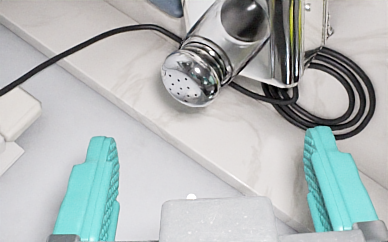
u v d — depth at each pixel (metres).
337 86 0.486
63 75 0.556
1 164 0.480
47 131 0.516
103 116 0.539
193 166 0.531
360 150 0.527
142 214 0.491
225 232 0.130
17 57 0.555
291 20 0.349
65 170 0.498
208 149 0.521
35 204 0.472
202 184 0.522
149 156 0.526
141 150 0.528
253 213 0.136
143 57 0.565
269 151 0.535
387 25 0.407
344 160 0.205
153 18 0.572
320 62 0.478
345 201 0.184
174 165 0.527
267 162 0.528
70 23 0.570
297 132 0.556
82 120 0.531
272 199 0.506
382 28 0.412
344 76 0.472
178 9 0.484
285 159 0.534
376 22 0.411
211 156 0.517
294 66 0.380
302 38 0.368
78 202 0.191
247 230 0.130
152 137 0.539
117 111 0.546
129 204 0.494
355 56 0.449
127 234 0.477
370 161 0.529
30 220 0.463
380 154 0.513
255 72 0.388
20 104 0.490
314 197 0.221
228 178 0.517
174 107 0.539
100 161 0.215
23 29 0.552
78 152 0.511
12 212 0.463
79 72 0.542
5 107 0.485
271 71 0.379
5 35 0.568
